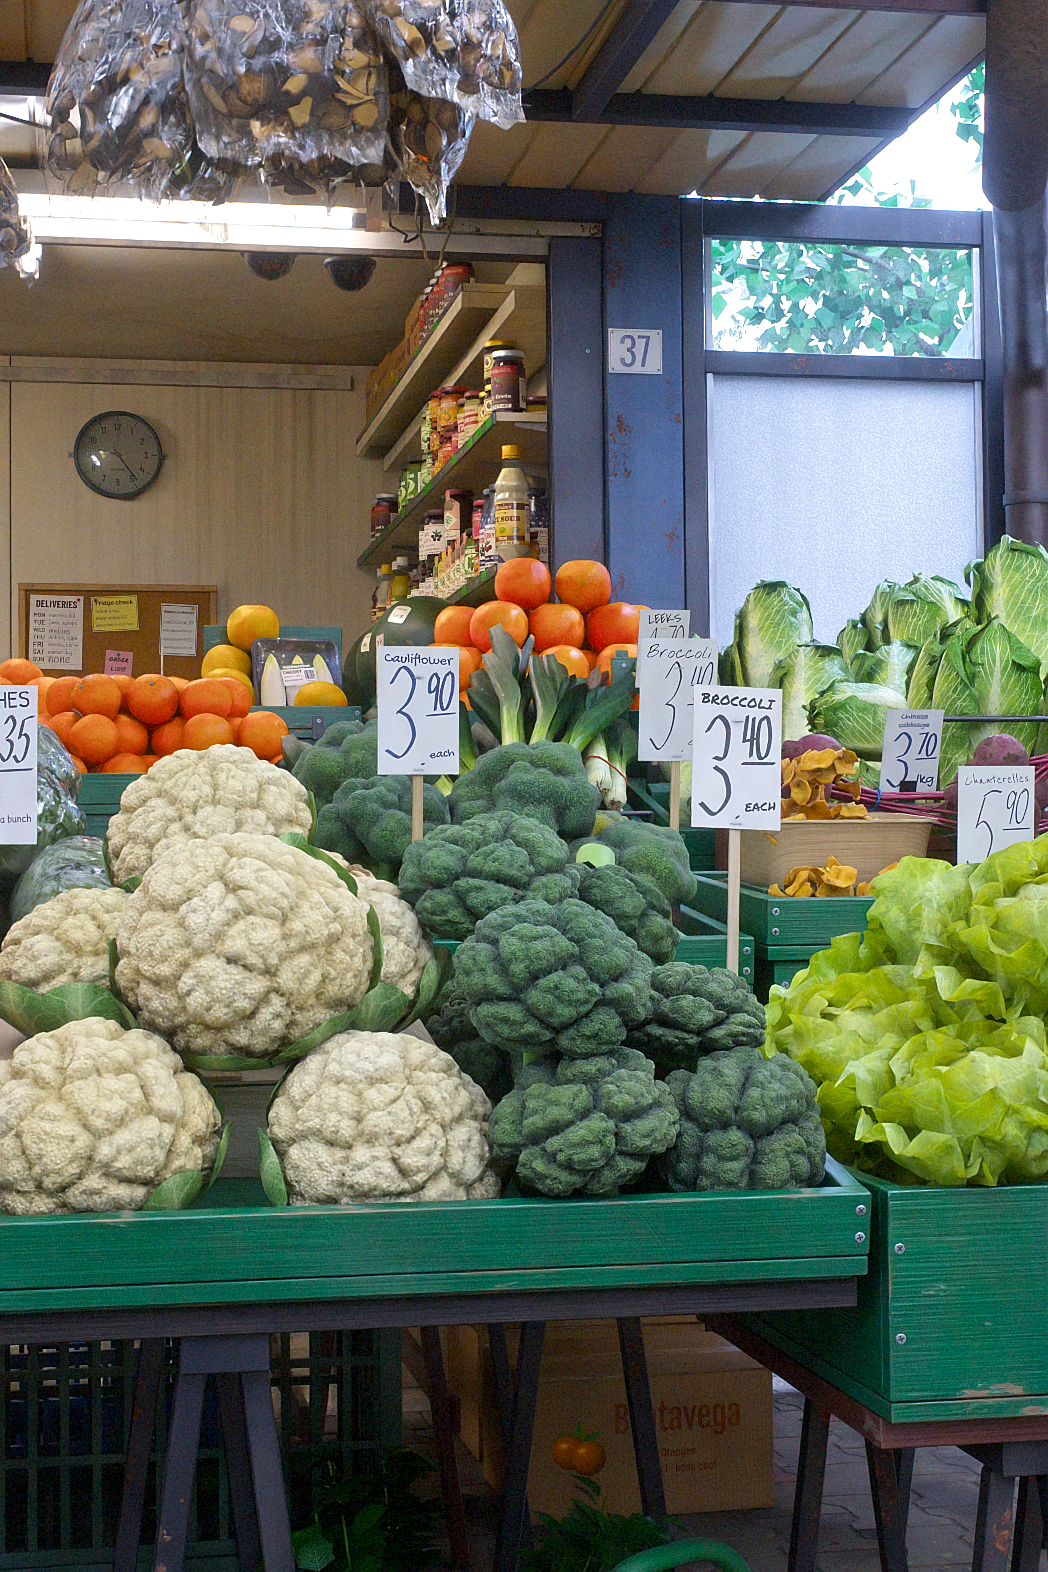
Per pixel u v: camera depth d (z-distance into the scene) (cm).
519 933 179.2
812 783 273.1
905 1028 209.5
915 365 475.8
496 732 382.0
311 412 704.6
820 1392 198.3
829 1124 235.1
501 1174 182.5
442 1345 470.7
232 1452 230.7
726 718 211.7
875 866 266.6
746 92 405.7
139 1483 229.0
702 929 263.9
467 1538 348.7
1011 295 423.9
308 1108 177.8
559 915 183.5
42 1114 172.3
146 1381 229.5
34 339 668.6
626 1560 204.4
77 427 692.0
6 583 686.8
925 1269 181.8
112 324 651.2
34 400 690.1
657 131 426.6
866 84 402.3
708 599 467.2
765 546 471.1
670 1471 375.3
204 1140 178.9
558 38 378.1
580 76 396.6
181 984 180.6
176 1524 177.0
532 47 382.3
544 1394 371.1
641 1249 177.6
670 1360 385.0
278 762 371.9
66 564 690.0
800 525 472.6
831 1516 374.0
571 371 465.2
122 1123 173.3
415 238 444.5
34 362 690.5
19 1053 177.8
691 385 466.4
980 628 314.8
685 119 407.5
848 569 474.0
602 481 465.5
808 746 284.1
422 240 440.6
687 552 465.0
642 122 408.7
